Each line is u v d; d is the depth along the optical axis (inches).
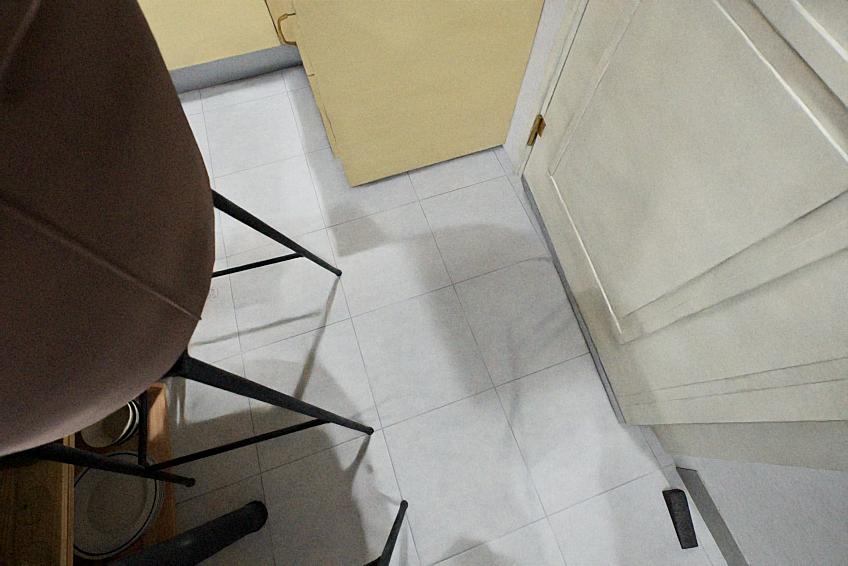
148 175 9.71
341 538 35.34
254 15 48.88
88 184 7.62
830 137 16.23
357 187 50.65
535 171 45.95
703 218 23.37
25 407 8.67
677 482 37.03
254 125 54.92
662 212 26.63
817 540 25.26
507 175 51.33
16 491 26.32
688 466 35.81
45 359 7.99
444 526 35.68
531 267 46.02
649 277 29.43
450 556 34.77
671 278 27.13
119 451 36.37
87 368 9.35
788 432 24.35
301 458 37.97
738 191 20.76
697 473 34.55
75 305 8.00
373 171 48.16
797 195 17.91
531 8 35.03
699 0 20.62
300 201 49.82
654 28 23.95
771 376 21.37
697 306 25.23
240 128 54.71
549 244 46.09
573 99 34.76
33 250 6.72
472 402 39.99
